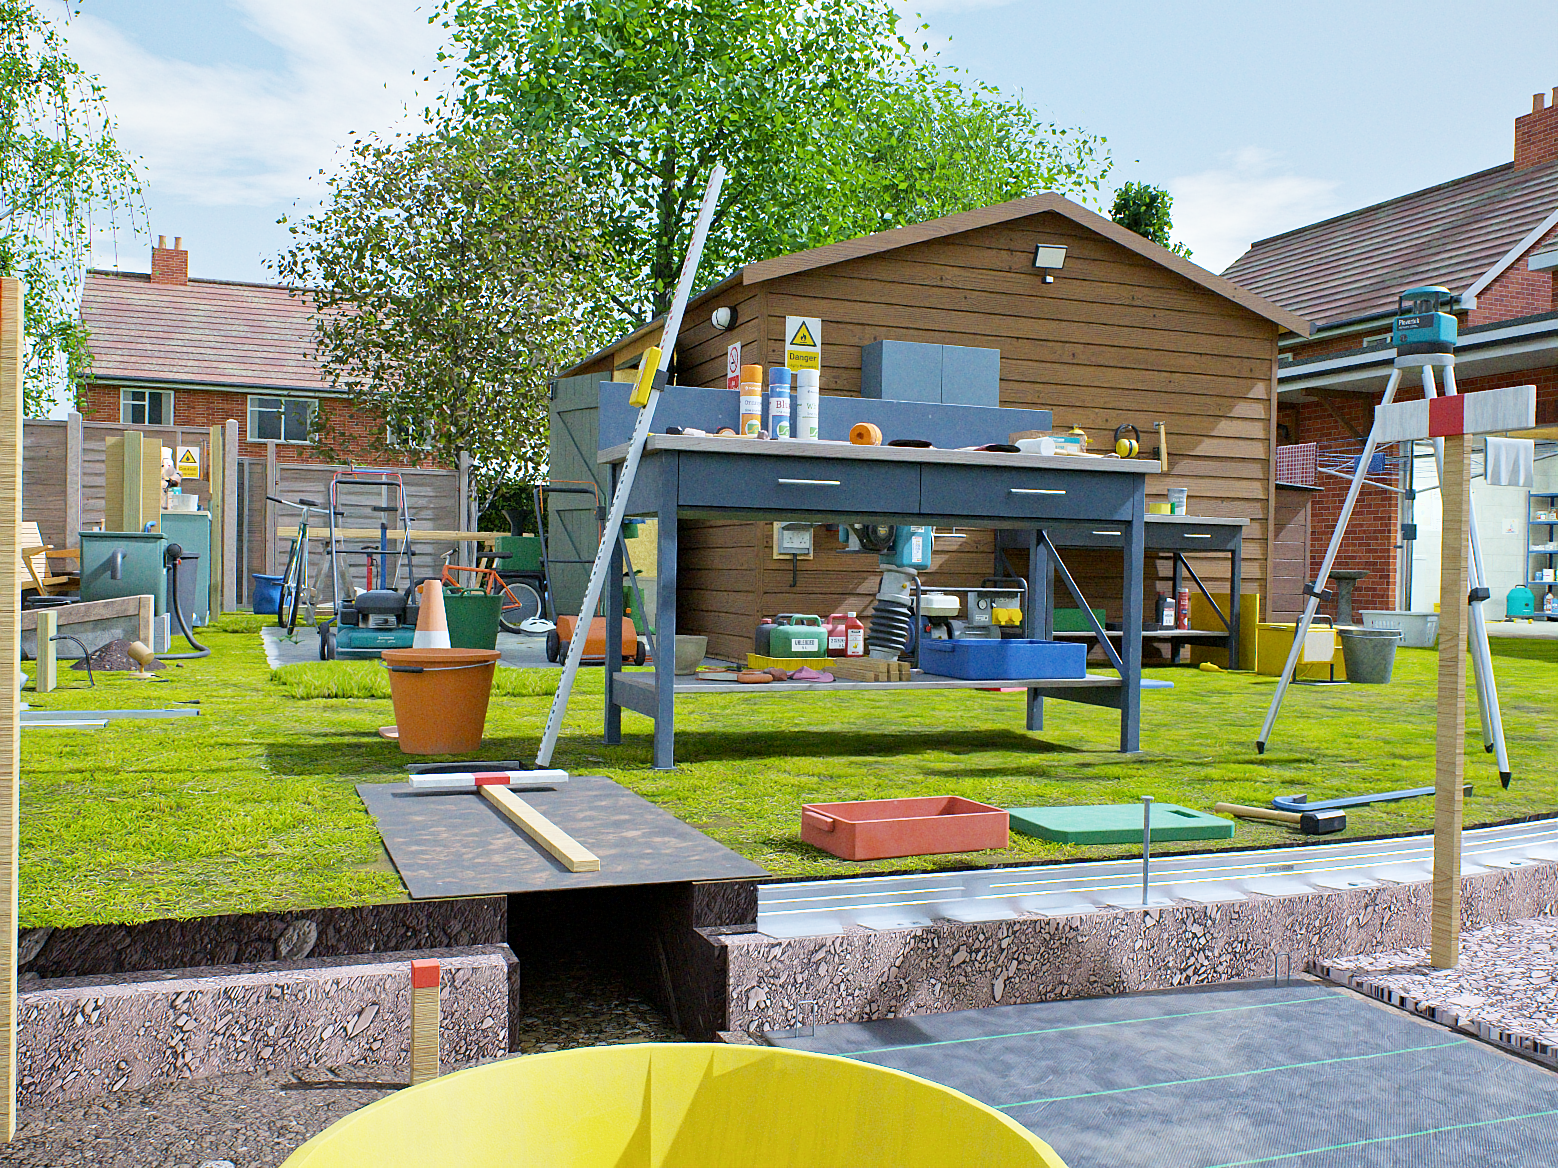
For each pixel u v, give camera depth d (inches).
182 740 151.99
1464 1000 92.24
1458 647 98.44
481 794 120.98
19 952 75.44
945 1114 25.01
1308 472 461.24
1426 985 95.70
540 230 675.78
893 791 126.63
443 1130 25.03
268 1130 65.03
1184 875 99.76
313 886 86.37
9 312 65.90
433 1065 73.83
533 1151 26.17
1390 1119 72.55
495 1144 25.74
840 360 295.61
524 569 436.33
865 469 146.23
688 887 90.02
